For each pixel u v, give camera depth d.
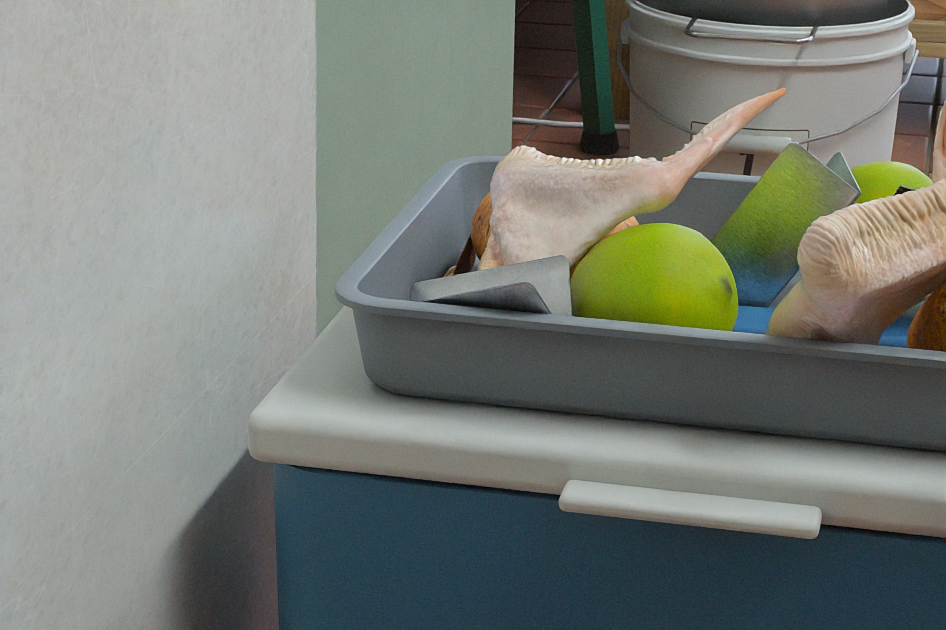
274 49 1.003
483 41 1.628
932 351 0.846
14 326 0.749
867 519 0.847
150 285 0.874
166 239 0.887
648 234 0.897
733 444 0.872
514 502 0.883
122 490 0.864
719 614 0.879
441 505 0.891
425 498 0.891
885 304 0.866
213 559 0.985
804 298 0.849
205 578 0.976
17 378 0.755
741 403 0.873
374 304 0.885
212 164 0.933
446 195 1.053
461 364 0.894
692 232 0.906
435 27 1.476
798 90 2.033
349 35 1.271
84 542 0.830
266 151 1.005
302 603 0.924
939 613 0.858
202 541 0.967
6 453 0.752
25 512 0.773
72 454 0.810
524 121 2.632
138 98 0.842
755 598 0.874
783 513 0.843
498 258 0.940
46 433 0.784
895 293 0.862
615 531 0.877
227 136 0.949
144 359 0.875
